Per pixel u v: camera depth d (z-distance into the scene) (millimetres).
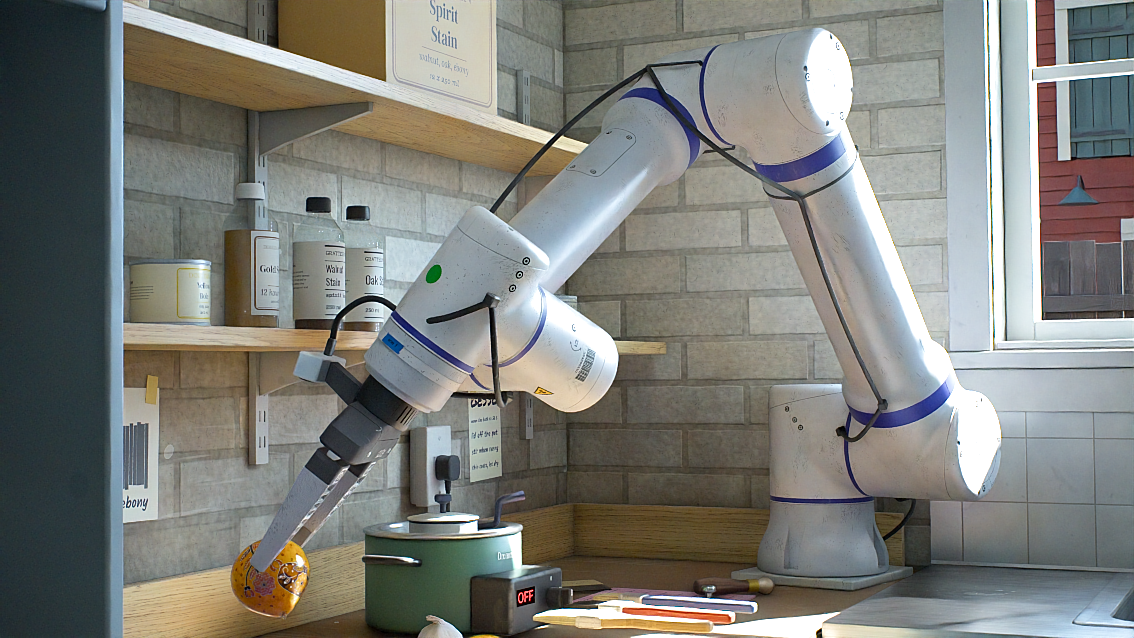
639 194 1926
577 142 2329
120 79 856
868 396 2164
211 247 1867
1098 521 2344
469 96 2062
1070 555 2360
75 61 857
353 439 1479
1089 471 2352
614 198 1880
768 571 2329
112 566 841
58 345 857
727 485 2613
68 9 861
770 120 1942
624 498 2694
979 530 2420
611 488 2705
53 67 864
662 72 2023
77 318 852
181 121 1822
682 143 1968
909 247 2489
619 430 2702
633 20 2710
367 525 2161
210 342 1539
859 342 2111
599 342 1626
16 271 872
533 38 2664
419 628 1842
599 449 2717
